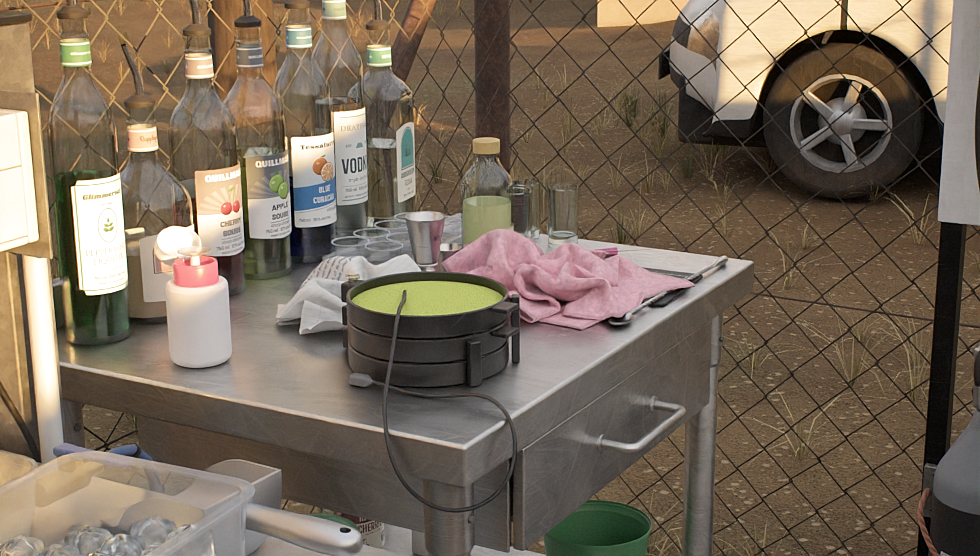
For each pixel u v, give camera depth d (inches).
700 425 74.83
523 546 57.12
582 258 68.92
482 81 103.49
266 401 56.01
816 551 115.19
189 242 61.77
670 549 119.08
